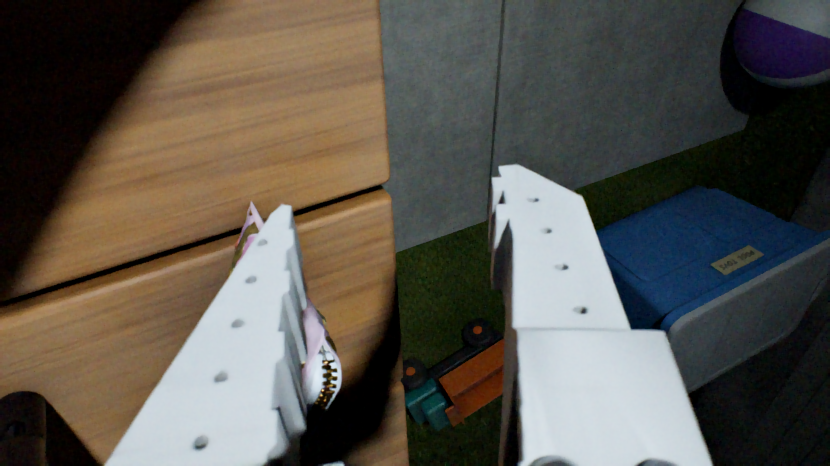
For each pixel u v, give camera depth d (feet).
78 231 0.654
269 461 0.226
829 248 4.915
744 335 5.255
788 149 6.431
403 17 3.347
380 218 0.855
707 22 4.566
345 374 1.039
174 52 0.590
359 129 0.747
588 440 0.186
